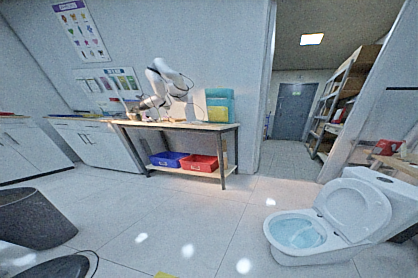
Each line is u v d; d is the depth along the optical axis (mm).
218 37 1109
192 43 1175
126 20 1188
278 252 763
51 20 1333
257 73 1193
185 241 909
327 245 604
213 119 1303
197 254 829
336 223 655
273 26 1066
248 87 1276
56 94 1849
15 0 1303
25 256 785
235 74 1237
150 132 1742
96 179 1660
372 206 505
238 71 1218
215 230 1001
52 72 1692
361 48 1732
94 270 729
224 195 1429
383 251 888
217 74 1272
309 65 3112
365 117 1199
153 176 1785
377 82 1045
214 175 1511
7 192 750
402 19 847
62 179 1632
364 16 1544
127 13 1157
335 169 1569
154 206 1229
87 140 1573
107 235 932
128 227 1001
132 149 1481
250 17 998
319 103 3133
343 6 1415
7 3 1336
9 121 1382
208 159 1788
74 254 793
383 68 993
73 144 1690
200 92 1408
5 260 761
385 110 1136
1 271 687
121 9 1150
